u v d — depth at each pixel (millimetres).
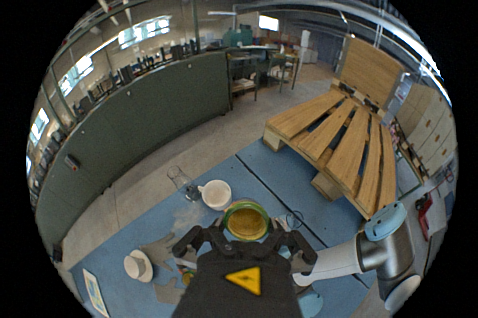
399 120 800
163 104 1033
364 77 688
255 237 153
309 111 616
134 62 3426
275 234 124
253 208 158
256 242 112
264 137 625
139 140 1065
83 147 513
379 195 308
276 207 457
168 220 415
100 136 657
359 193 322
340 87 1100
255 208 158
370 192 316
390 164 392
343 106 729
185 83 1041
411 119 450
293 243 119
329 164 402
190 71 978
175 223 411
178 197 477
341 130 758
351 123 588
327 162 427
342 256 108
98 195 869
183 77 979
